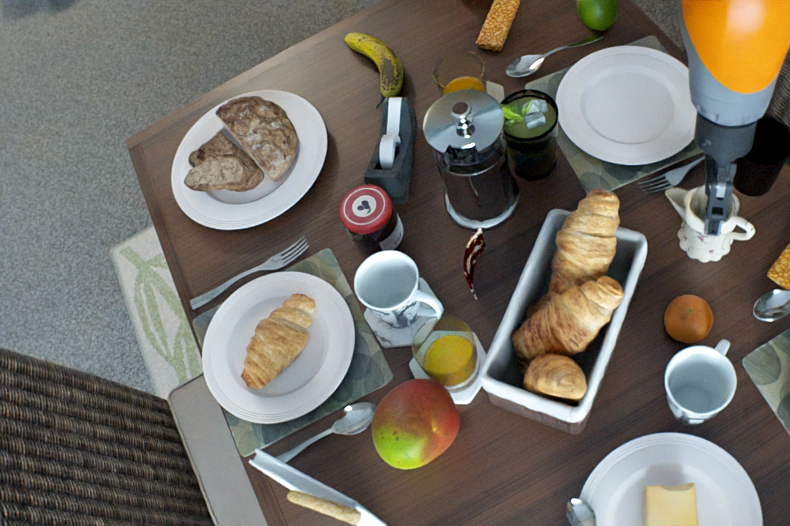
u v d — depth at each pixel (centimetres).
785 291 102.6
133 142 142.7
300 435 109.9
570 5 135.3
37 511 103.5
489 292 113.7
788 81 123.1
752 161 113.8
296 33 254.3
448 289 115.3
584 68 125.5
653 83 122.7
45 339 220.8
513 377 106.5
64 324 221.7
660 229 112.3
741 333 102.7
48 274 231.6
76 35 281.8
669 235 111.6
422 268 117.8
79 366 214.0
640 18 130.8
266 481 107.8
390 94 131.8
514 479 100.9
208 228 129.7
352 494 104.5
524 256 115.1
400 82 132.3
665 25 224.4
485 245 116.3
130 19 278.1
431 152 126.9
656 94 121.6
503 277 114.3
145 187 137.0
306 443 107.7
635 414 101.2
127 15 279.7
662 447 96.8
